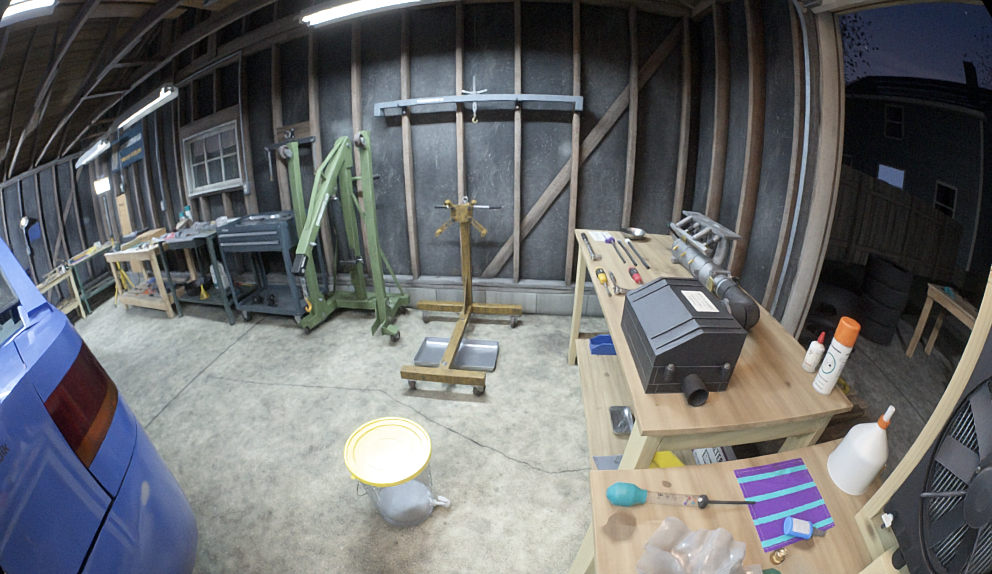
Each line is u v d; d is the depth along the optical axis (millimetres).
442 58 2145
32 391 184
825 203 950
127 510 346
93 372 427
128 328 2401
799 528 359
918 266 3984
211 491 1139
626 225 2449
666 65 1978
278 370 2084
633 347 827
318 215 1959
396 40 2096
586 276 2749
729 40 1450
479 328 2644
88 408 357
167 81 2148
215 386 1849
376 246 2226
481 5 1940
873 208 3870
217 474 1241
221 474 1248
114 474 358
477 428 1725
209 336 2411
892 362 1767
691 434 647
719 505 481
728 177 1793
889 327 1961
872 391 1545
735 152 1672
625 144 2280
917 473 182
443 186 2562
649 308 810
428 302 2673
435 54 2134
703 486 528
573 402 1893
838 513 364
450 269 2848
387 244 2812
